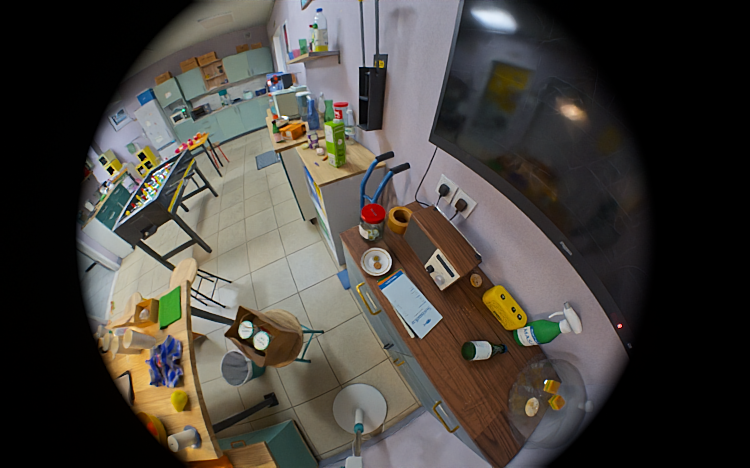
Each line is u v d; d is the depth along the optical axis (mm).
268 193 2038
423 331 434
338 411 796
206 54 1661
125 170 1434
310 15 675
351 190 872
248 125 3360
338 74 829
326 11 544
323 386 909
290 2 753
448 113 365
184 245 1223
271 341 567
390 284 519
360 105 697
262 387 847
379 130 785
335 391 894
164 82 1417
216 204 1928
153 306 426
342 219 1014
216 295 1214
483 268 564
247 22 1532
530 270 383
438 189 618
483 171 362
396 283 522
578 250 202
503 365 354
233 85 2694
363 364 1016
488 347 352
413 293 503
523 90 186
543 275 345
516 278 438
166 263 1162
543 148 210
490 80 228
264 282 1338
